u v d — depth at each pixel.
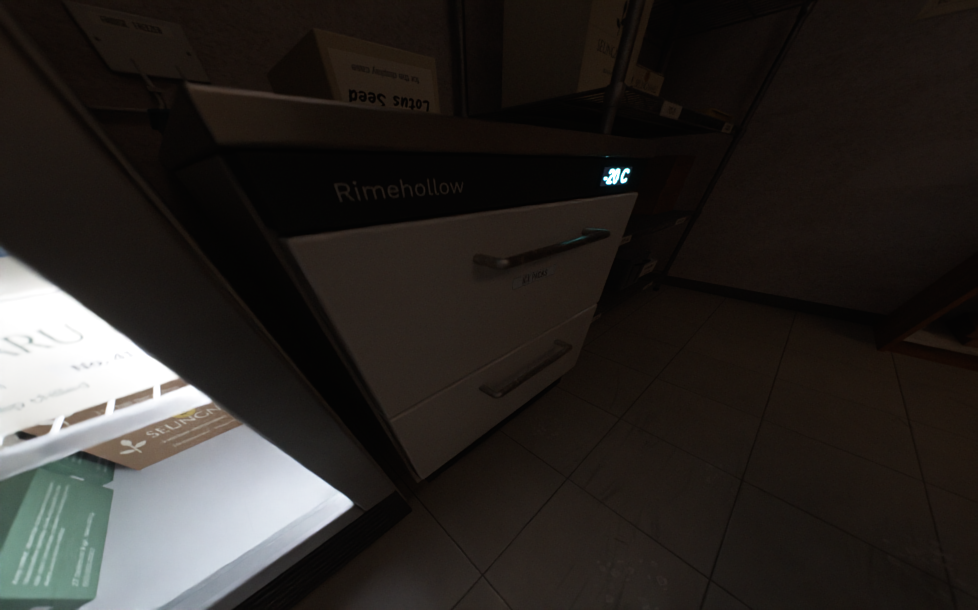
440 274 0.290
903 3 0.874
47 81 0.093
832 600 0.483
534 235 0.362
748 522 0.592
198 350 0.162
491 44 0.734
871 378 0.980
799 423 0.816
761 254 1.421
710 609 0.477
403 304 0.279
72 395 0.211
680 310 1.481
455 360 0.399
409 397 0.373
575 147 0.323
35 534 0.310
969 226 1.002
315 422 0.251
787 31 1.034
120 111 0.425
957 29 0.843
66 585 0.304
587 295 0.609
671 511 0.614
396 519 0.552
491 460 0.733
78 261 0.116
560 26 0.543
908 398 0.893
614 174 0.416
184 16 0.424
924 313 1.027
